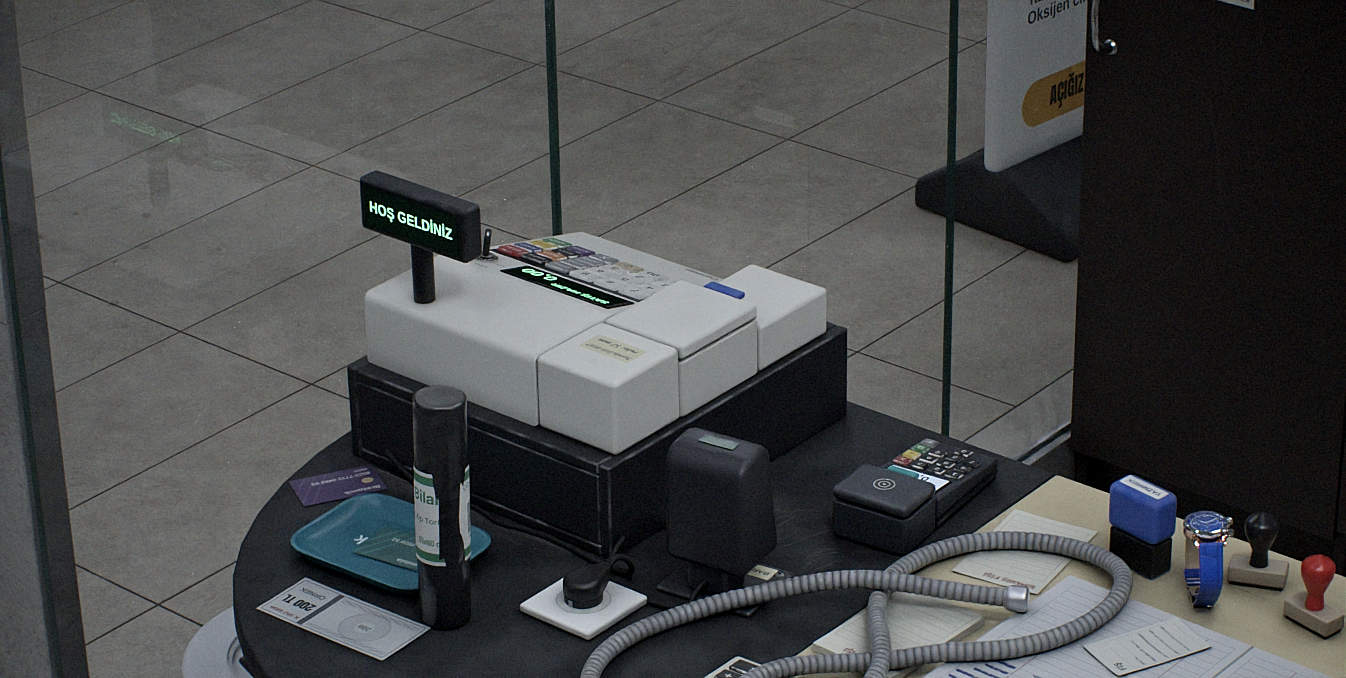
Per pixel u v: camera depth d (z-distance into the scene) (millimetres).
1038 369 5053
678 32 6348
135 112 6040
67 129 5975
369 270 5409
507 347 3084
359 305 5292
